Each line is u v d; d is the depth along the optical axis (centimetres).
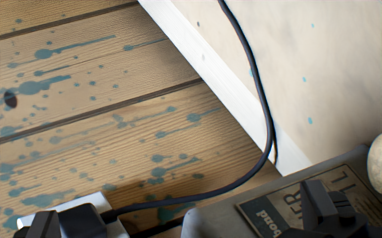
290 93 71.8
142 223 74.5
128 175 78.9
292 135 73.2
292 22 68.9
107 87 88.3
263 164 75.3
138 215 75.2
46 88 87.4
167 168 79.7
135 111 85.7
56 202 75.9
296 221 57.2
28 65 90.3
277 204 58.4
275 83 73.6
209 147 82.3
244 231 56.6
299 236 21.8
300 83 70.0
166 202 72.8
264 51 74.0
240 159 81.2
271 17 71.6
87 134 82.8
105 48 93.2
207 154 81.5
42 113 84.7
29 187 77.1
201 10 82.8
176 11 88.0
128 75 89.9
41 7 98.4
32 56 91.5
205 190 77.9
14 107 85.1
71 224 69.1
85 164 79.7
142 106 86.3
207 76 85.3
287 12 69.2
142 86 88.7
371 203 58.8
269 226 56.8
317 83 67.7
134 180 78.4
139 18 97.8
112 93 87.6
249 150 82.3
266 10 72.1
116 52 92.8
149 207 72.4
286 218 57.4
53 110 85.1
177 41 89.6
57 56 91.7
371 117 62.3
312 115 69.5
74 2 99.5
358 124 64.0
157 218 75.1
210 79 84.8
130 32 95.7
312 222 25.8
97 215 70.1
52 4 99.0
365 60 61.3
